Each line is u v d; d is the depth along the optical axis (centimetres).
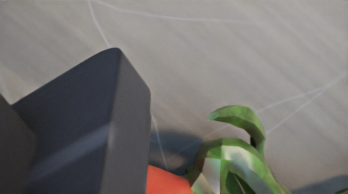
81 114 7.1
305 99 11.7
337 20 11.2
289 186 12.4
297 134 12.0
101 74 7.6
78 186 5.9
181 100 11.8
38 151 6.9
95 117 6.8
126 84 7.4
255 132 10.5
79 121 6.9
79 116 7.0
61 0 11.3
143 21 11.3
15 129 6.9
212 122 12.0
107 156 6.1
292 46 11.4
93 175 5.9
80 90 7.6
